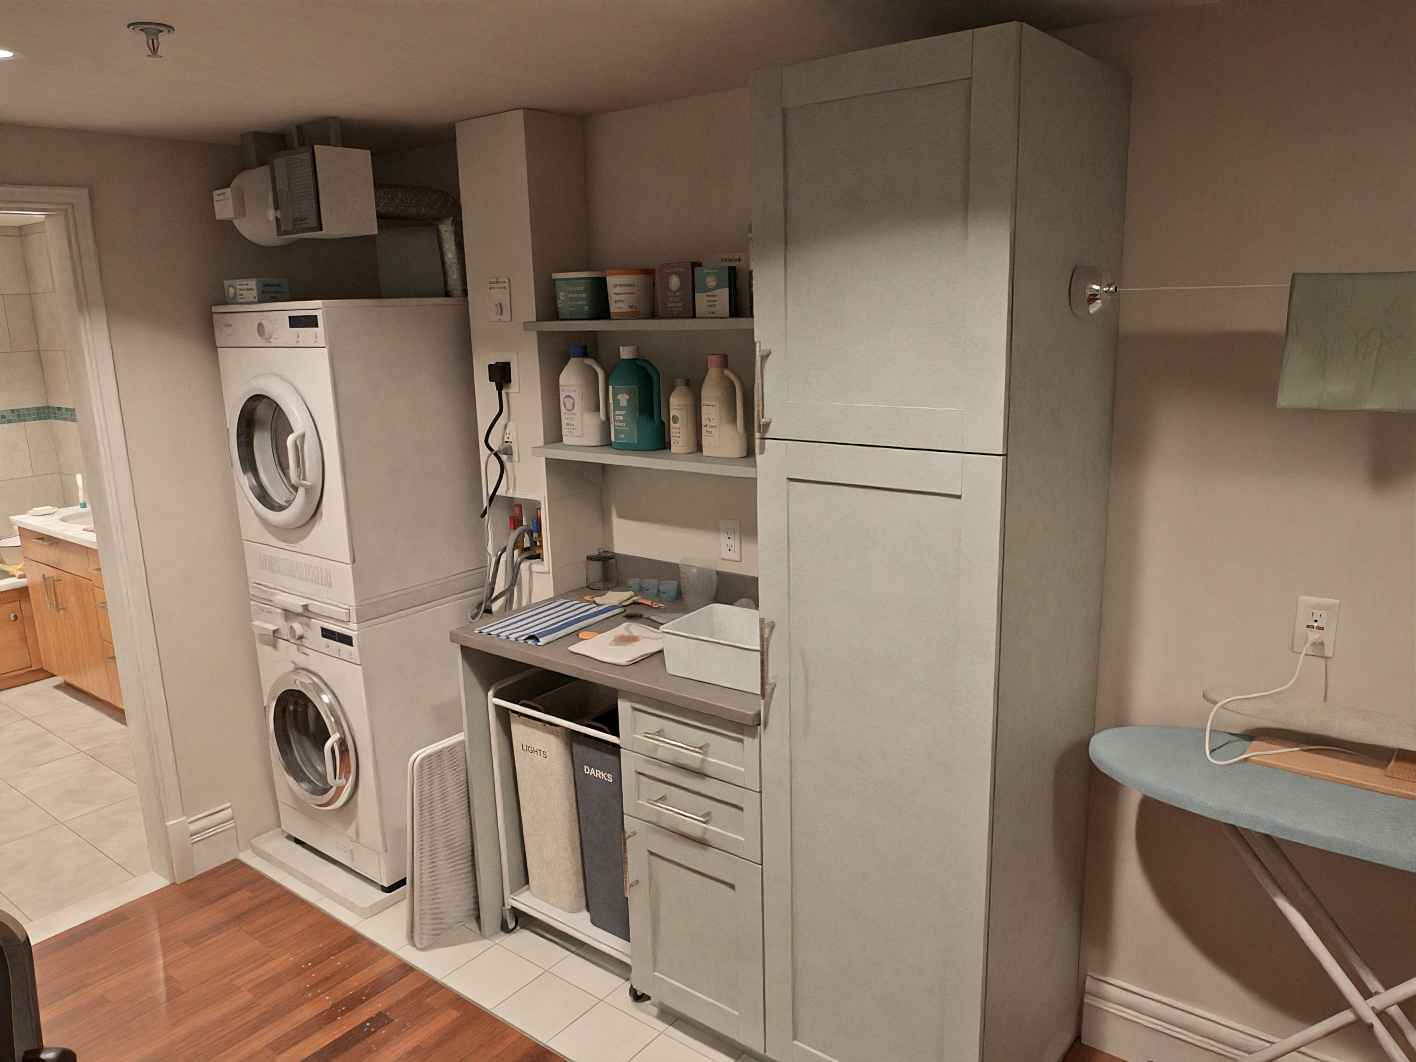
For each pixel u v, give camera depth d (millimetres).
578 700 3002
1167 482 2072
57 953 2869
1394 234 1757
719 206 2617
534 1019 2556
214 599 3222
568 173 2825
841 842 2042
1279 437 1930
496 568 3043
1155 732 2030
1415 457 1801
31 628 4989
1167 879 2229
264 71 2175
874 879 2009
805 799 2079
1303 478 1918
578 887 2799
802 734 2051
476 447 3156
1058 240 1754
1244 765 1877
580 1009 2588
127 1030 2550
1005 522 1711
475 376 2996
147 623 3053
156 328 2988
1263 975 2139
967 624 1769
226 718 3298
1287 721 1844
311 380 2794
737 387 2492
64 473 5673
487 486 2912
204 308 3091
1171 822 2200
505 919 2902
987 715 1779
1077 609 2069
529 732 2737
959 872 1876
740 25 1937
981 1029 1921
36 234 5293
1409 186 1731
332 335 2729
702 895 2320
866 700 1939
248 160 2912
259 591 3183
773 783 2113
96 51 1956
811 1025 2189
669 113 2657
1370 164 1759
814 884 2107
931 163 1658
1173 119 1936
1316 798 1747
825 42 2086
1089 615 2138
